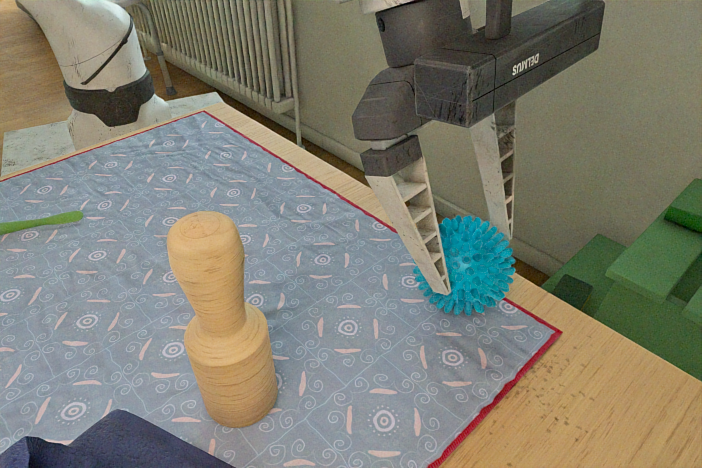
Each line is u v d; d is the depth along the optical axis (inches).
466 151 58.80
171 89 95.66
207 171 19.79
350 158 75.65
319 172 19.83
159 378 12.36
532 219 56.04
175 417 11.54
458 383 12.24
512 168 13.25
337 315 13.95
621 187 46.81
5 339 13.33
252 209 17.85
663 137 42.20
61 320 13.83
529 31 8.92
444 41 10.03
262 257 15.85
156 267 15.50
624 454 10.91
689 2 36.84
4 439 11.15
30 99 94.59
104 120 27.85
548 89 47.91
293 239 16.54
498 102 8.53
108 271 15.36
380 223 17.22
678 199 37.98
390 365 12.65
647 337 33.06
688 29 37.60
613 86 43.38
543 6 10.39
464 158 59.50
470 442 11.12
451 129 59.03
